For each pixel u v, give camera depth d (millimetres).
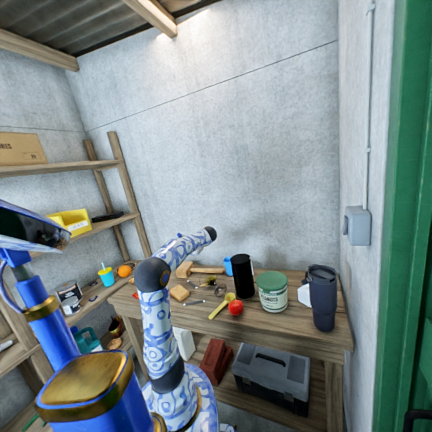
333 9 744
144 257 1606
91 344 1204
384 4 316
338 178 911
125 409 330
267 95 914
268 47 856
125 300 1125
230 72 943
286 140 943
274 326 783
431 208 306
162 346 547
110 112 1282
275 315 835
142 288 498
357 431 745
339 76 765
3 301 801
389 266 367
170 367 569
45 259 1175
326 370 766
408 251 348
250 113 966
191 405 627
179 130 1137
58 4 845
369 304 491
